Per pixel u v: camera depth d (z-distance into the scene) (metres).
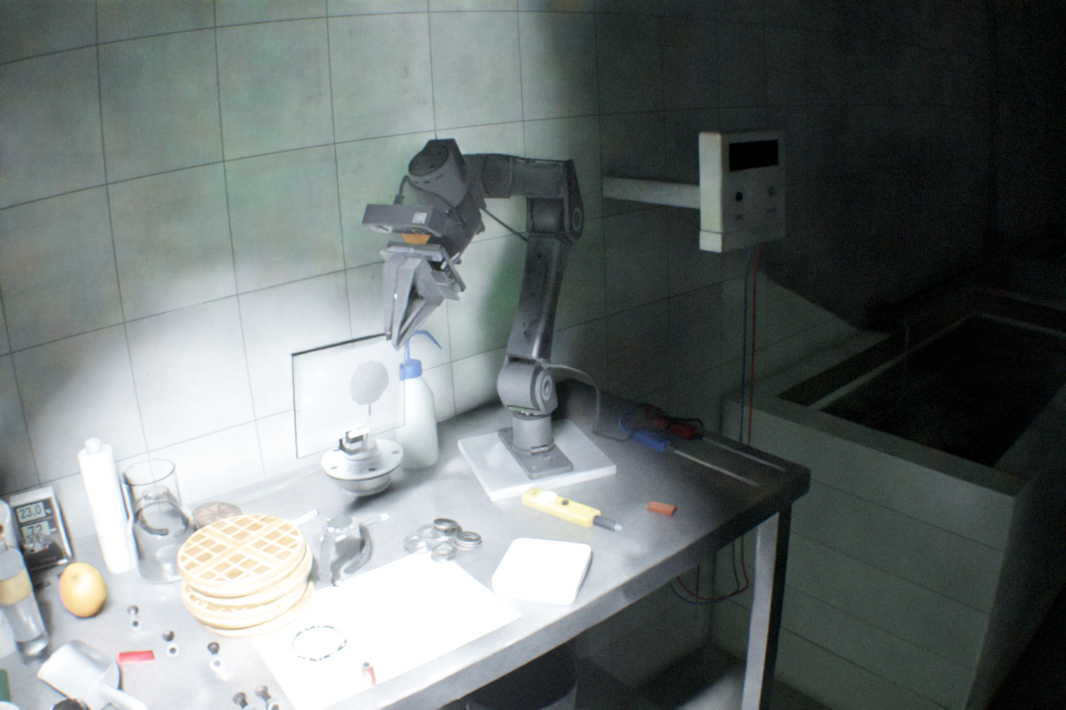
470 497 1.251
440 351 1.518
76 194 1.050
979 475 1.534
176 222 1.163
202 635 0.914
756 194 1.405
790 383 2.128
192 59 1.125
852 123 2.282
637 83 1.705
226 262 1.229
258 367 1.296
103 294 1.106
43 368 1.059
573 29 1.572
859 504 1.767
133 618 0.909
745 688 1.385
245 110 1.199
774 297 2.155
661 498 1.210
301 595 0.961
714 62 1.847
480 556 1.088
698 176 1.876
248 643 0.904
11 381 1.027
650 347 1.874
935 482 1.585
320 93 1.274
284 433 1.346
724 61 1.869
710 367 2.028
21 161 0.983
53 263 1.045
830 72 2.167
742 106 1.937
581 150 1.641
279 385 1.325
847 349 2.354
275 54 1.211
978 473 1.542
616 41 1.647
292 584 0.944
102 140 1.061
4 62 0.931
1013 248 3.373
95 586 0.921
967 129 2.884
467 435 1.475
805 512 1.906
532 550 1.056
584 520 1.141
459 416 1.561
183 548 0.967
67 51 0.994
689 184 1.508
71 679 0.799
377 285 1.410
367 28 1.302
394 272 1.018
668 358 1.920
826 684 1.928
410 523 1.181
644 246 1.803
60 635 0.884
